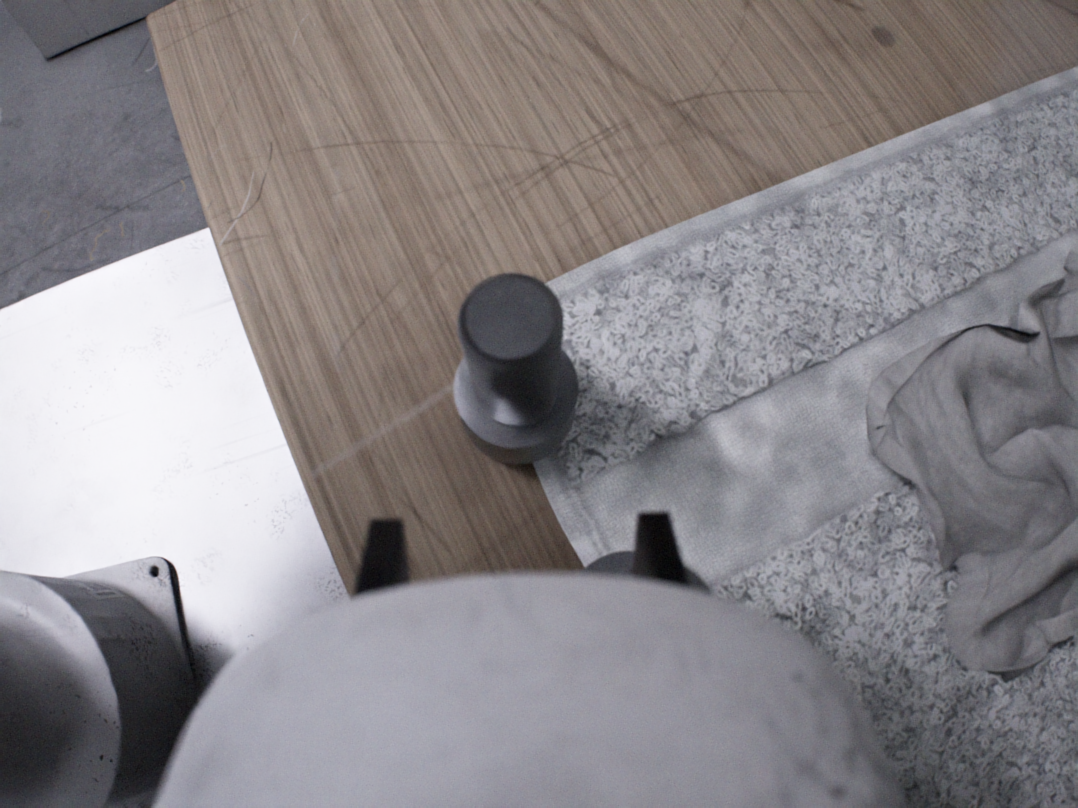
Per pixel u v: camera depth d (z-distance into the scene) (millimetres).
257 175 228
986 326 202
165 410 373
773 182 227
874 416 198
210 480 363
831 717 60
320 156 230
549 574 71
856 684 183
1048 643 176
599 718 53
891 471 198
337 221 223
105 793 253
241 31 245
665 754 51
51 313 388
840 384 205
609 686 56
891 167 224
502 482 202
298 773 51
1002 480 189
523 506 201
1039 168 226
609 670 57
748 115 234
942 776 175
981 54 245
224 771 54
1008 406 202
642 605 66
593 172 228
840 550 192
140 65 1278
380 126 233
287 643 67
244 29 245
